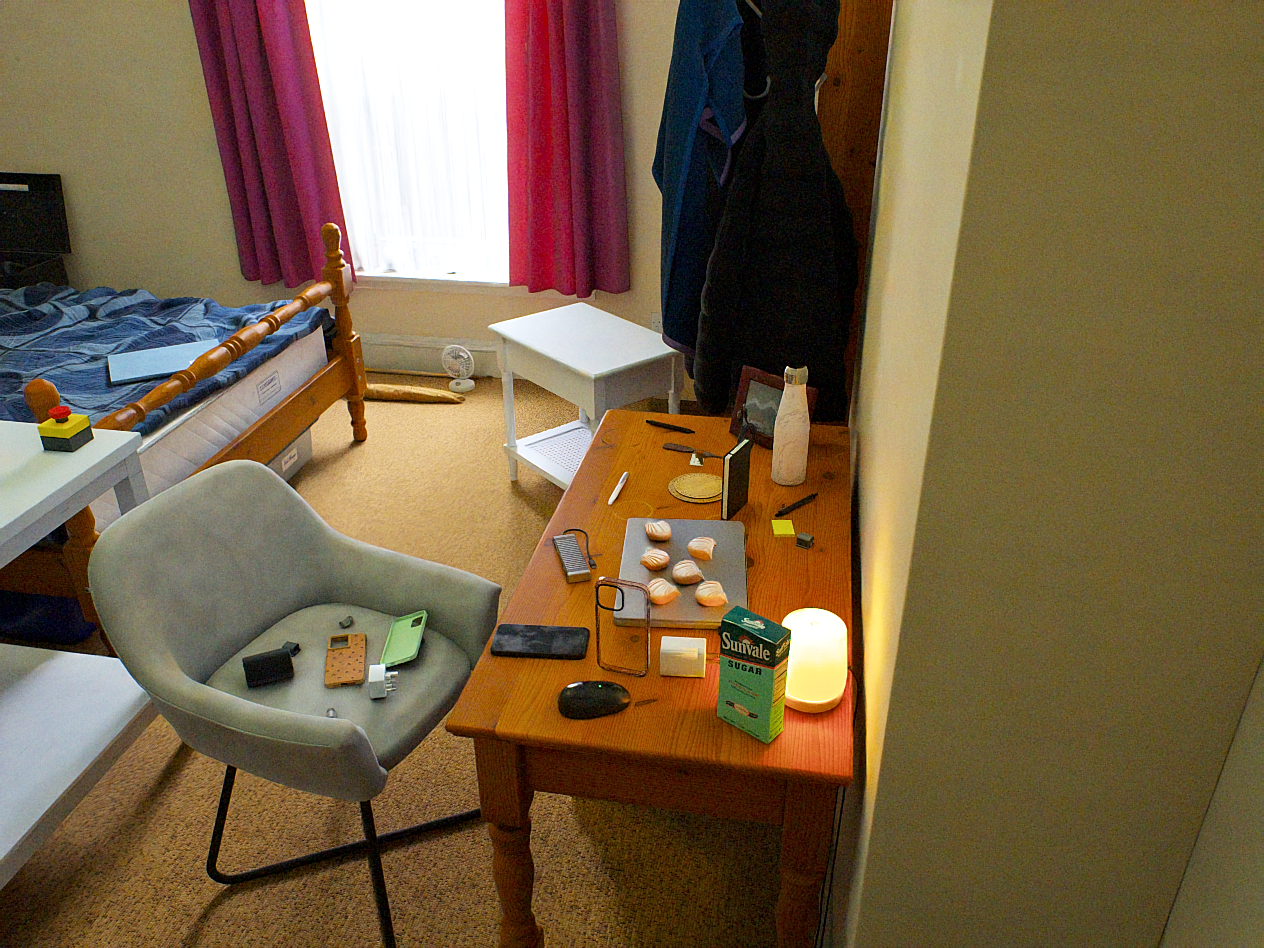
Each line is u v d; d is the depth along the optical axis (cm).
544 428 406.4
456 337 451.8
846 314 252.0
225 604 199.3
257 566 206.3
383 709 185.3
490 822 153.2
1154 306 90.4
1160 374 93.1
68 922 201.0
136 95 426.9
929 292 109.6
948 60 109.9
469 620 200.6
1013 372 95.5
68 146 443.8
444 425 409.4
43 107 437.4
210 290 464.1
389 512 346.5
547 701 146.9
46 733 215.6
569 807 227.2
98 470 201.3
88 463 200.1
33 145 446.7
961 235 90.6
